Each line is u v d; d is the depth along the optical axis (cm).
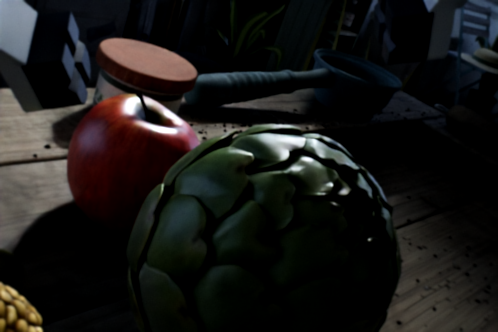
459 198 61.4
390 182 58.8
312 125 56.3
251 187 19.8
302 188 19.8
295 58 348.3
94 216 29.2
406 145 71.0
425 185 61.4
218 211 19.6
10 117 37.8
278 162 20.2
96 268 27.9
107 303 26.6
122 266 28.7
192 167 21.2
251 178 20.0
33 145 35.8
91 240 29.7
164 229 20.3
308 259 18.7
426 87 481.7
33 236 28.4
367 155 63.4
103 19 239.3
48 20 15.1
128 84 40.6
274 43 327.9
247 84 51.7
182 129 30.4
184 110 48.7
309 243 18.9
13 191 31.0
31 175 32.9
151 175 28.1
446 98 483.1
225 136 22.6
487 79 472.6
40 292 25.4
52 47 14.4
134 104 30.4
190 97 48.8
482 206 61.6
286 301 18.8
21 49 14.2
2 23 14.0
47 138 37.1
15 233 28.2
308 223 19.0
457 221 55.9
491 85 470.7
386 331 36.7
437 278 44.8
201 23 318.5
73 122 40.2
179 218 20.0
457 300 43.0
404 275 43.5
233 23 293.1
